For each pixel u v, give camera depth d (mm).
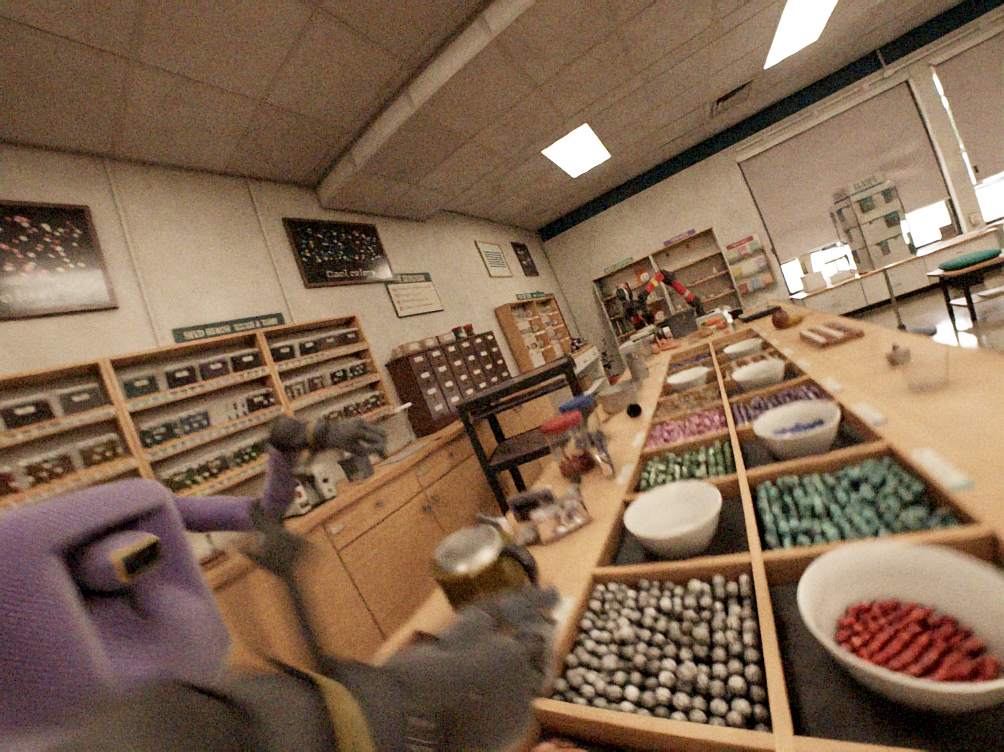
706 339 1709
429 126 2195
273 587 1248
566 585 443
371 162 2326
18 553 312
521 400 1950
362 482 1829
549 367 2098
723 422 736
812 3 2267
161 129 1509
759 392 769
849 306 3794
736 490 503
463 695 143
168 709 78
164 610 511
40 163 1258
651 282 2418
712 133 4352
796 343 969
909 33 3056
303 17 1331
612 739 245
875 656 203
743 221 4579
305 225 2429
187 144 1670
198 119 1566
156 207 1643
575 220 5846
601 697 290
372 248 2926
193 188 1831
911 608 220
